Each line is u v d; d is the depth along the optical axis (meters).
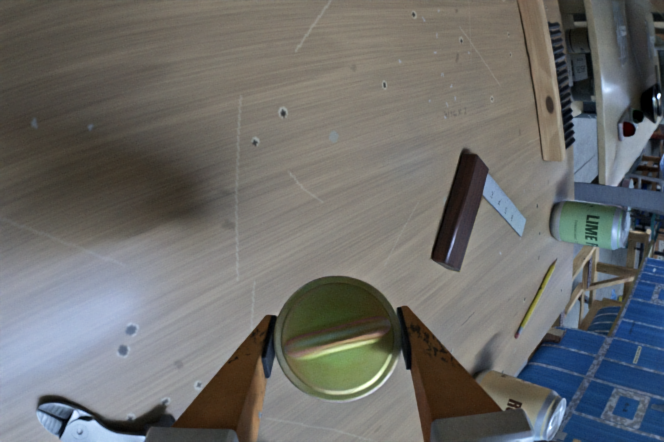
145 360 0.252
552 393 0.474
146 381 0.254
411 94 0.381
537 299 0.650
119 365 0.241
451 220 0.431
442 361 0.148
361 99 0.341
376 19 0.339
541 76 0.537
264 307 0.308
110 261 0.231
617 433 1.656
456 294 0.483
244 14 0.261
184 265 0.262
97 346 0.231
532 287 0.643
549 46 0.510
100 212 0.223
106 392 0.237
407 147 0.387
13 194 0.189
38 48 0.183
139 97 0.227
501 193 0.507
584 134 3.469
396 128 0.373
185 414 0.131
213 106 0.259
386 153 0.369
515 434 0.106
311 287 0.185
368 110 0.348
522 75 0.530
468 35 0.432
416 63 0.380
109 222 0.227
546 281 0.667
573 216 0.620
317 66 0.307
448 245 0.425
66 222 0.211
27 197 0.194
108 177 0.223
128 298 0.241
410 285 0.420
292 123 0.300
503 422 0.110
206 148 0.260
